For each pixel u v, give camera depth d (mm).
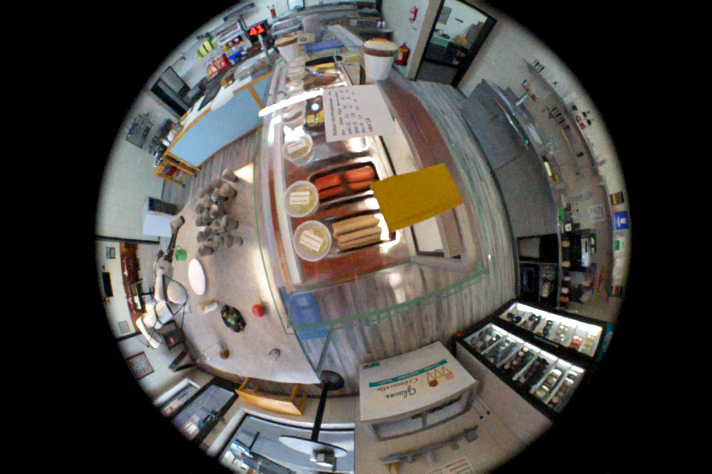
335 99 275
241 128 1348
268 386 1361
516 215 1404
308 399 1290
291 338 670
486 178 1669
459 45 1039
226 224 641
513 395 321
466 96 1729
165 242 1413
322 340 1470
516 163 1147
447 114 1728
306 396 1304
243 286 678
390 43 157
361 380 1135
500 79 811
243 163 1569
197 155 1232
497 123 1123
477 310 1547
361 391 974
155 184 1130
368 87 281
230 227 625
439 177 256
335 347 1469
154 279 1304
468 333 1357
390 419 596
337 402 1249
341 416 991
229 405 697
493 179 1676
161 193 1392
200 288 648
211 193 652
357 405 1174
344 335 1484
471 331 1364
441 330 1518
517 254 1498
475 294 1559
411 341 1500
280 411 927
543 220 965
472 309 1546
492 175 1680
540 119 645
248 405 881
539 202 975
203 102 674
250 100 1003
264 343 658
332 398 1330
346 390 1419
